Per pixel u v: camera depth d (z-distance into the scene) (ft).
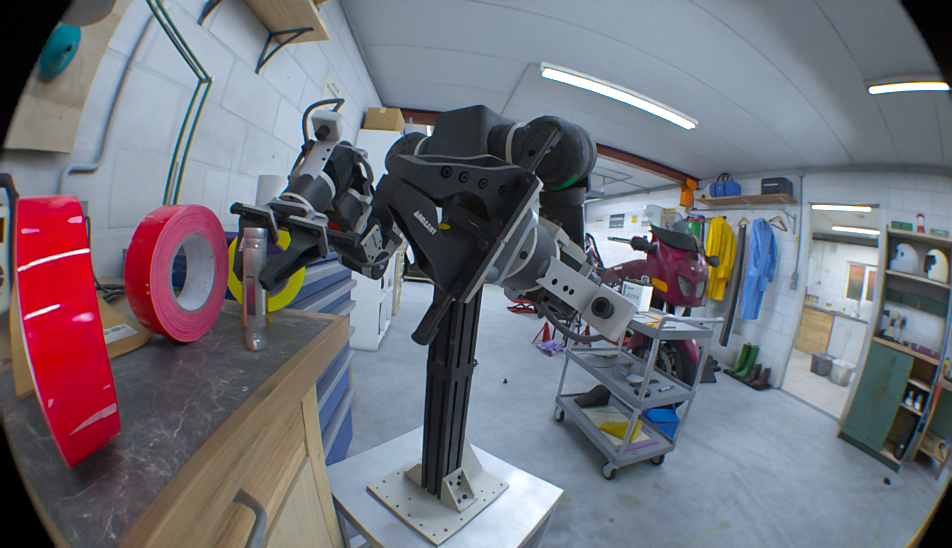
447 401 1.743
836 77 2.145
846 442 3.432
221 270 0.922
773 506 2.686
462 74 7.283
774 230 8.140
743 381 8.125
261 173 3.395
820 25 1.410
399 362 7.895
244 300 0.808
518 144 1.310
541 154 0.630
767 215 8.448
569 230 1.413
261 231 0.798
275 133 3.479
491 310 15.535
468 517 1.734
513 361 9.078
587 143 1.267
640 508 3.415
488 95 8.519
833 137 3.908
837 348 9.711
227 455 0.413
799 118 4.244
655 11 3.406
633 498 3.647
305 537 0.995
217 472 0.366
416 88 8.309
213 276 0.870
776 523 2.304
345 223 1.315
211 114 2.029
